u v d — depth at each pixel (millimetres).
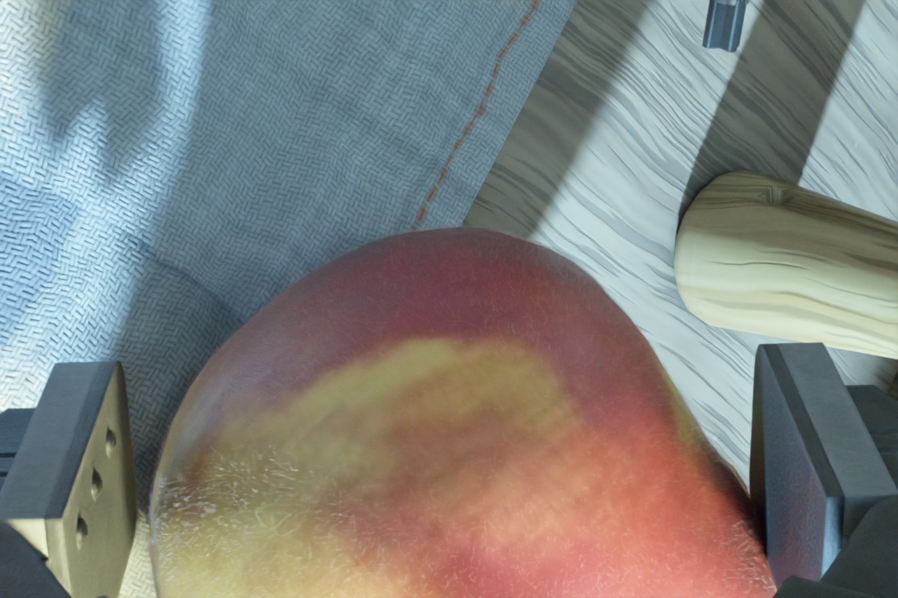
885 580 151
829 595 140
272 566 185
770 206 272
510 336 188
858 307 257
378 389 186
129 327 221
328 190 235
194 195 223
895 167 313
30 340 213
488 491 180
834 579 151
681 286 280
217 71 221
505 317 190
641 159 273
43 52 206
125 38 212
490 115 250
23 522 165
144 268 221
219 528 190
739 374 299
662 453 187
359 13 232
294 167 231
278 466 187
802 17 289
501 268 197
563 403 184
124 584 229
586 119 264
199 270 226
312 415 188
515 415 183
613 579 181
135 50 213
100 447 185
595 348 189
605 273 274
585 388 186
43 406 186
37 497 169
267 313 207
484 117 249
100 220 215
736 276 271
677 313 286
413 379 186
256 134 227
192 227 224
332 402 187
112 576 190
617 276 276
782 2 286
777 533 191
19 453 177
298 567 184
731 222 273
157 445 227
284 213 232
